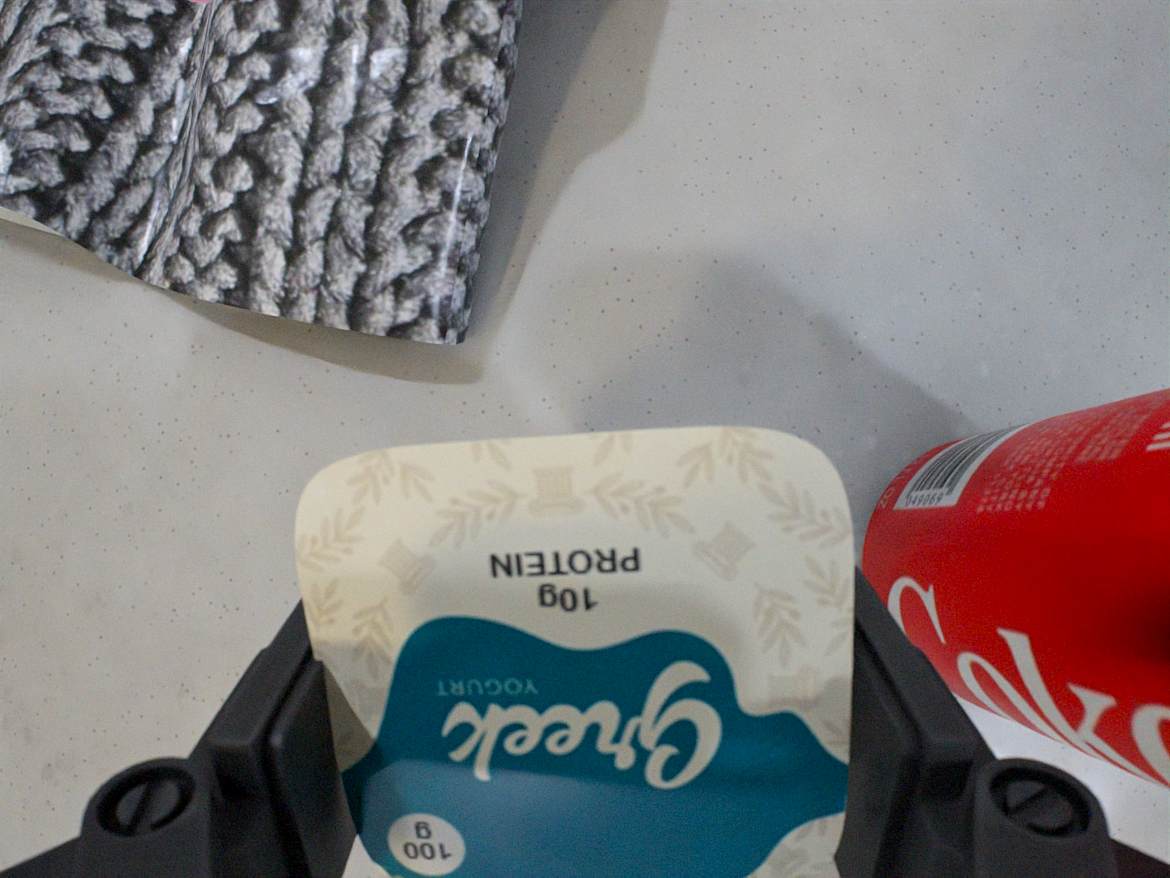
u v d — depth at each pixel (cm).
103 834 6.0
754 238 18.3
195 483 17.7
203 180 16.8
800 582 7.8
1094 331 18.1
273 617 17.3
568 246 18.3
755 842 8.6
